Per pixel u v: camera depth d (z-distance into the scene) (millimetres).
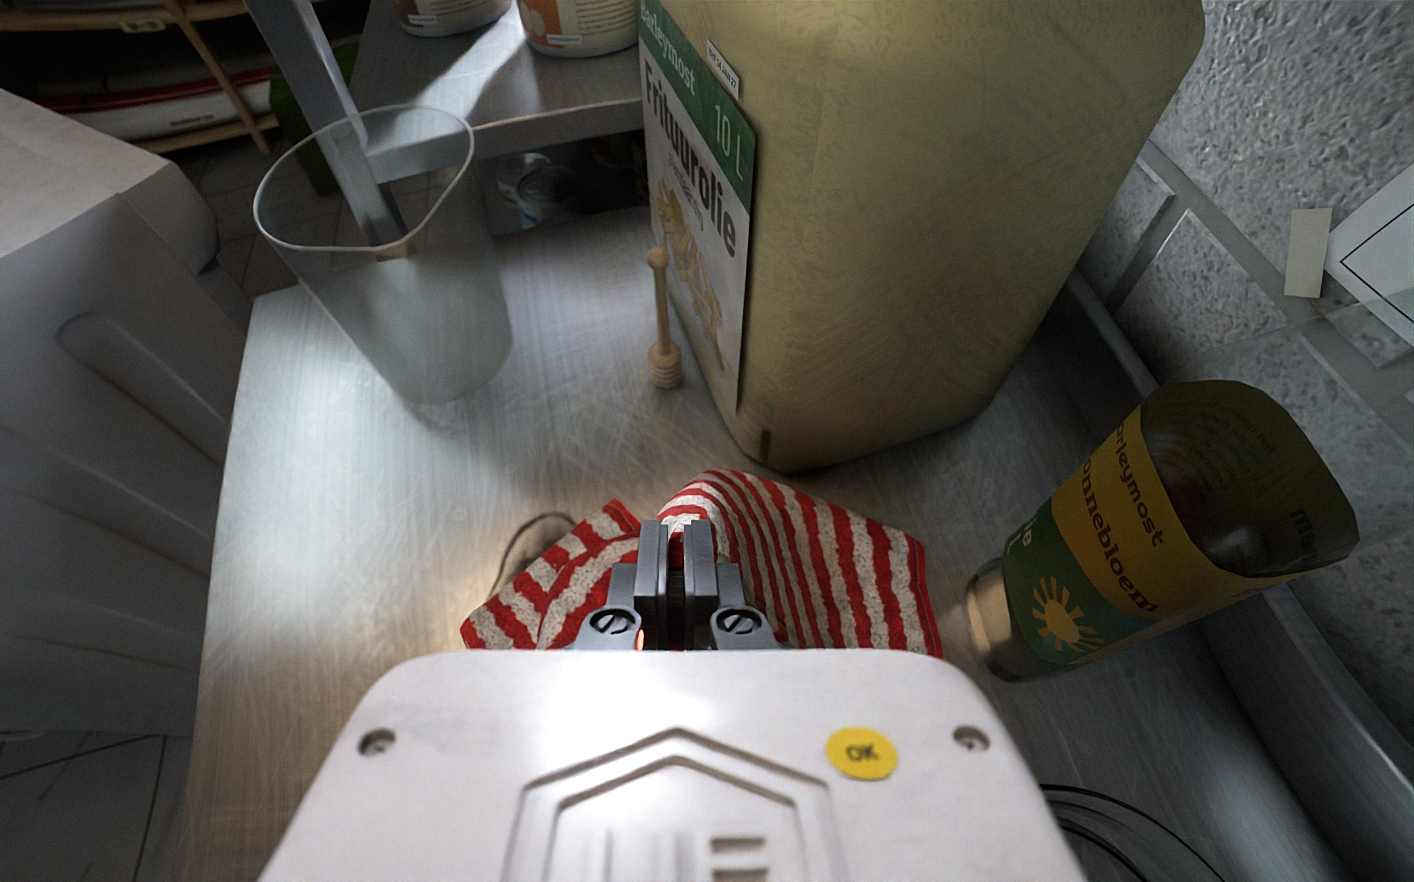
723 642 126
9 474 596
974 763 79
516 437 399
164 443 737
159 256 645
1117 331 379
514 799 70
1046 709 316
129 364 662
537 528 368
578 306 456
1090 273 412
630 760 78
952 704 90
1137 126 221
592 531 358
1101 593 218
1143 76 196
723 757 79
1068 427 411
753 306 283
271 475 380
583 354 434
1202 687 319
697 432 404
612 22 479
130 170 603
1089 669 327
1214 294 316
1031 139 208
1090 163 229
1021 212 242
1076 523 231
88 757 1038
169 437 741
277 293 465
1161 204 336
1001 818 70
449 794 70
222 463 840
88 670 746
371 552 356
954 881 61
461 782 72
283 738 298
